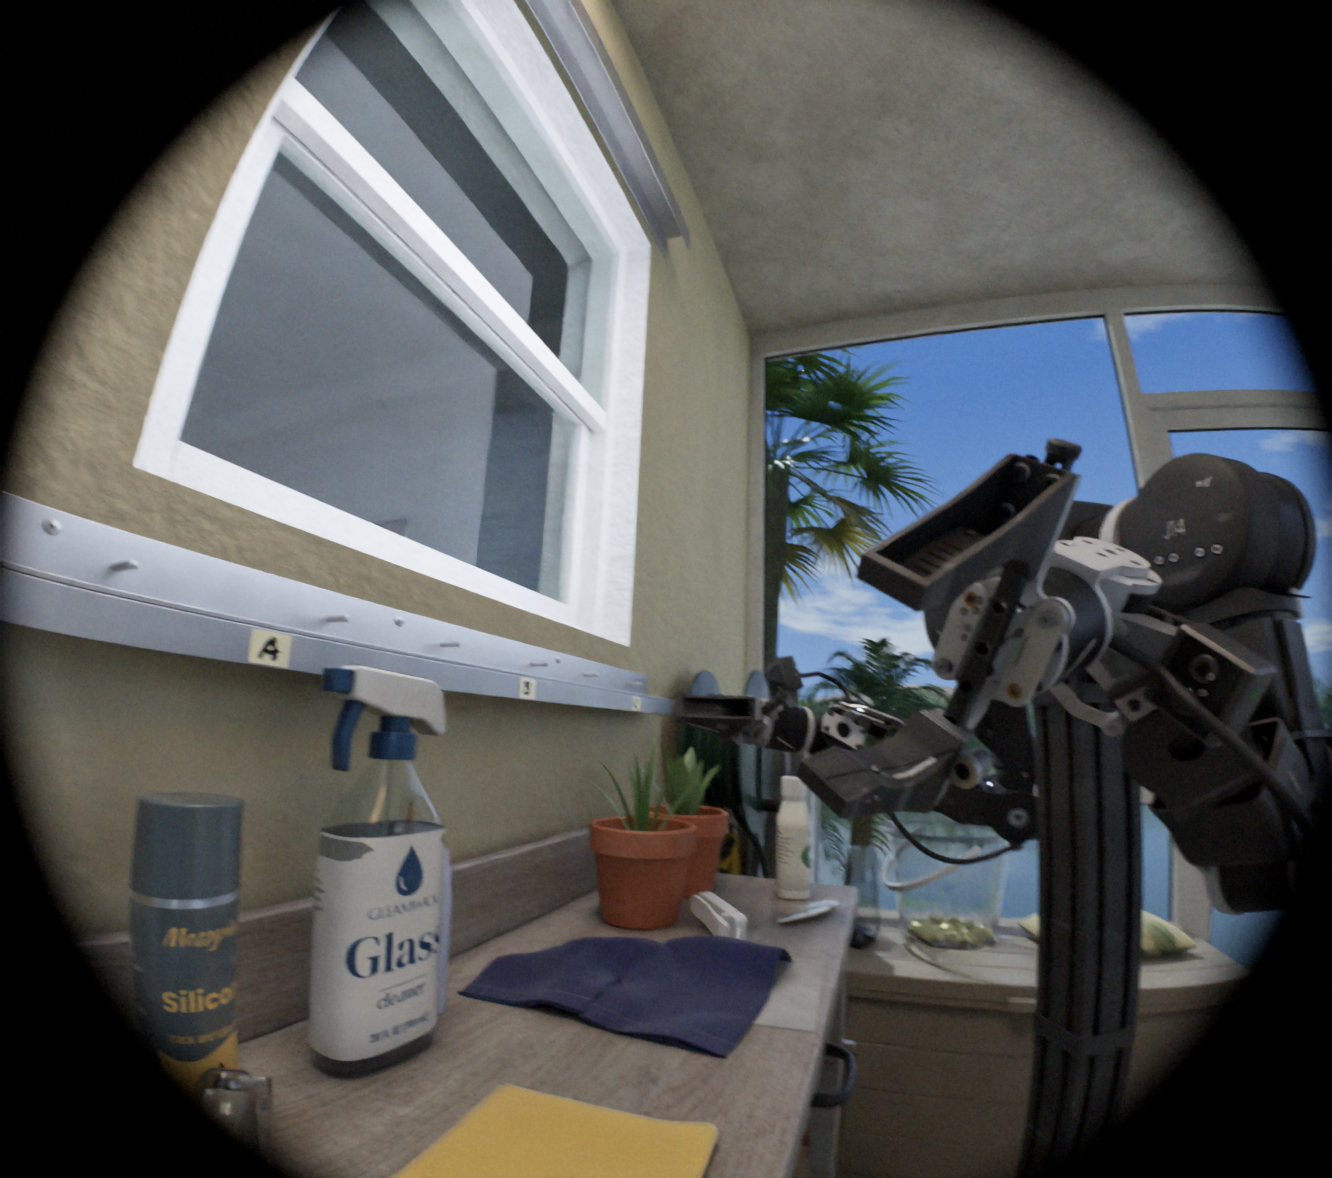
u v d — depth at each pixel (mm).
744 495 2019
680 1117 329
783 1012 477
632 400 1181
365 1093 323
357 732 511
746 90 1275
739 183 1546
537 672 782
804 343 2123
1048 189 1450
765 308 2054
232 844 282
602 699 843
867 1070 1120
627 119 1039
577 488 1104
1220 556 328
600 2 1019
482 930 610
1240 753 220
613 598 1107
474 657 663
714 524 1645
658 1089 359
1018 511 217
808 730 678
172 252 352
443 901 457
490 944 610
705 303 1642
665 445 1289
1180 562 356
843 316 2070
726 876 972
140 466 389
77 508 306
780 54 1179
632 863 687
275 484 536
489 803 682
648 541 1176
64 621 261
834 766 232
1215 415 1611
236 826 287
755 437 2116
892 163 1443
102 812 312
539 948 609
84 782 303
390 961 367
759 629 1971
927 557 202
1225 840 283
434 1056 378
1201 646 242
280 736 439
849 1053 512
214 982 260
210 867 268
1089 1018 413
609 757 980
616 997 476
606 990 490
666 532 1276
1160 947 1099
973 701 262
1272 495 317
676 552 1334
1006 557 196
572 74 907
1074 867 457
